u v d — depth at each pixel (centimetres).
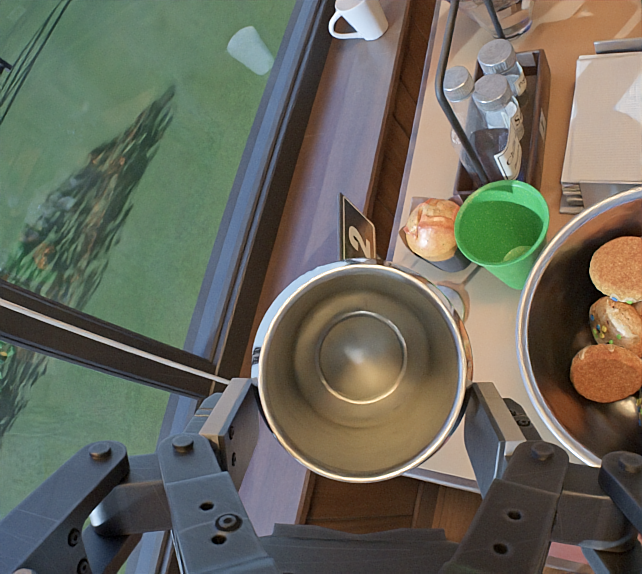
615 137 43.2
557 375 39.9
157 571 71.1
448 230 46.5
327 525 78.4
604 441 35.8
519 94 53.2
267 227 90.3
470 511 109.6
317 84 102.5
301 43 101.9
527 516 7.4
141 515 10.3
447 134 61.1
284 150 93.9
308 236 87.7
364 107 92.3
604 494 9.2
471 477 44.5
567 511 9.5
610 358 36.1
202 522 7.6
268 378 17.0
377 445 18.4
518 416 12.7
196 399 79.1
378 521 93.2
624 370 36.1
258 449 76.6
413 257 57.3
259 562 6.4
